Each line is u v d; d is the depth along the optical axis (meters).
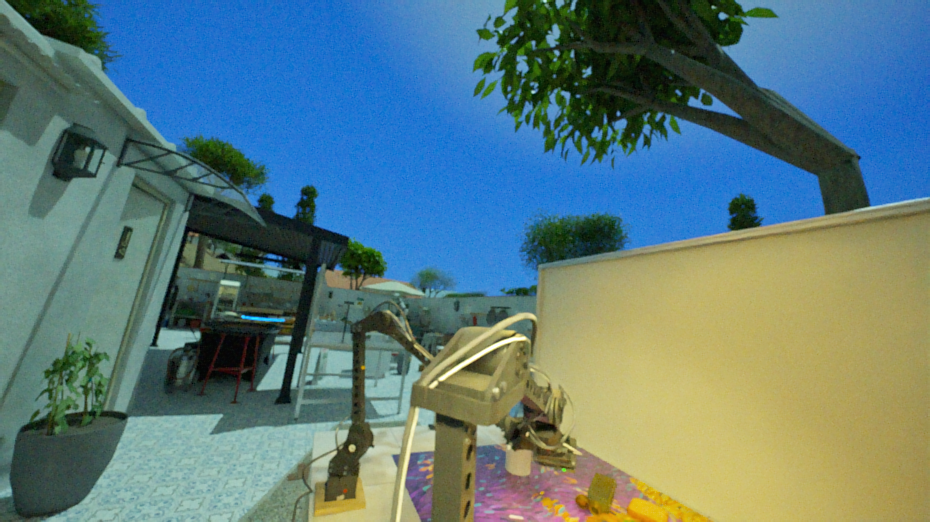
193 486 1.960
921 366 0.687
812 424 0.826
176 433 2.639
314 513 0.798
